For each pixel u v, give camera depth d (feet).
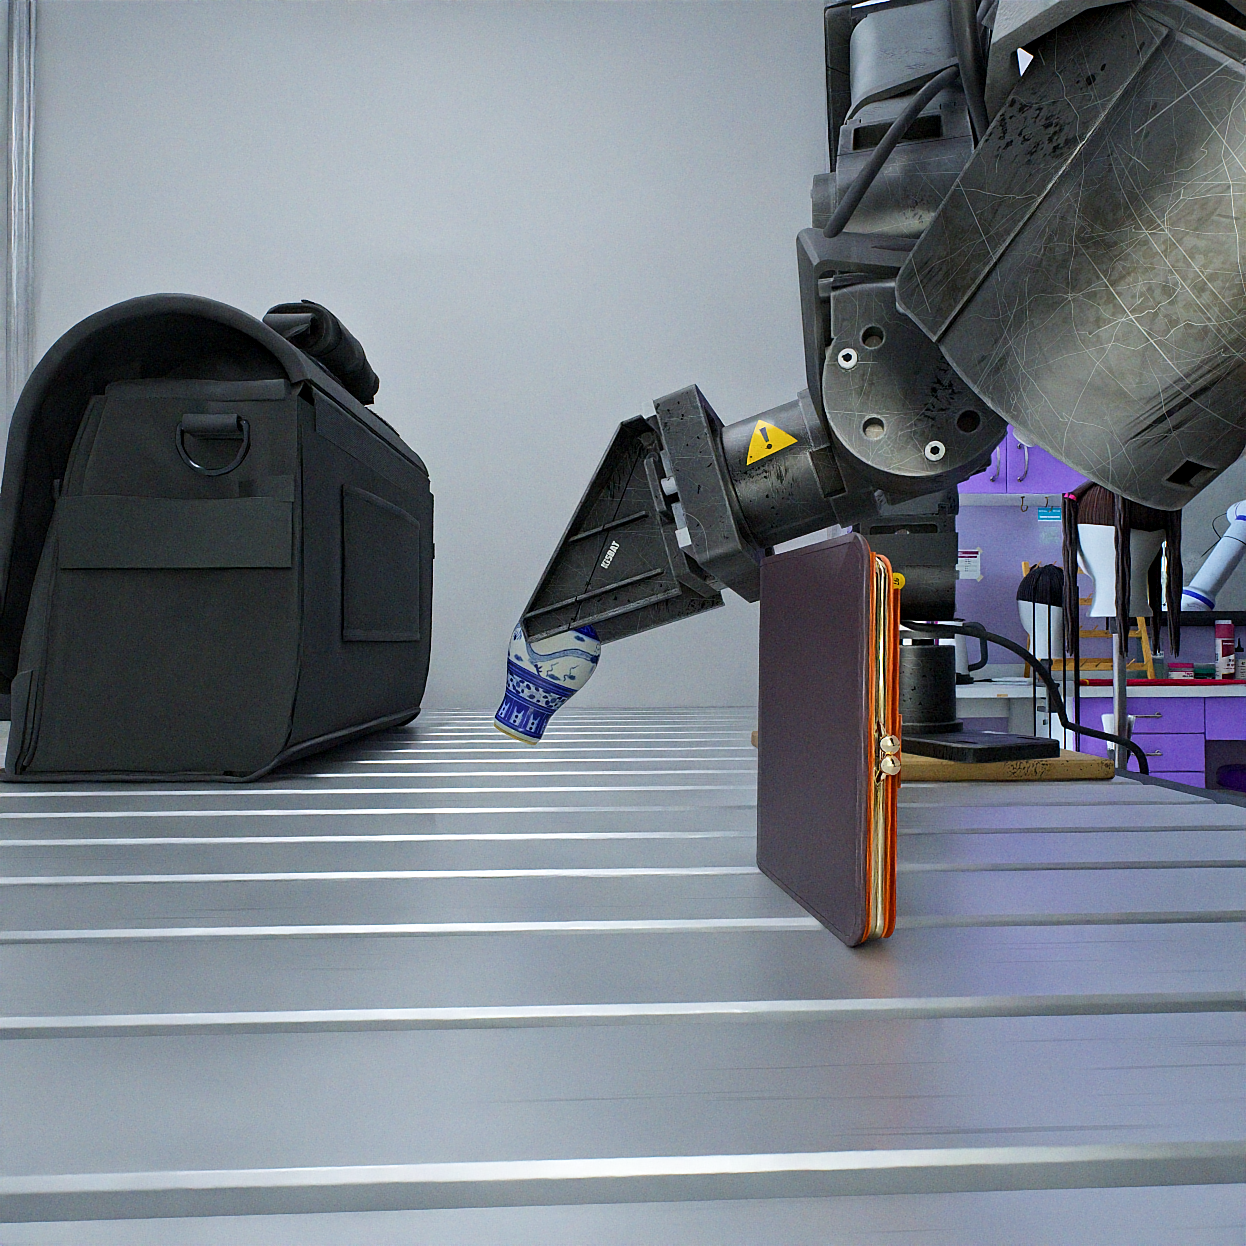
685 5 3.599
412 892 0.944
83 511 1.655
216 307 1.627
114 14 3.491
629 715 3.181
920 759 1.700
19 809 1.416
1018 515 10.584
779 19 3.617
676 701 3.562
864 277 1.061
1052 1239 0.395
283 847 1.151
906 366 0.915
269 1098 0.519
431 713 3.281
